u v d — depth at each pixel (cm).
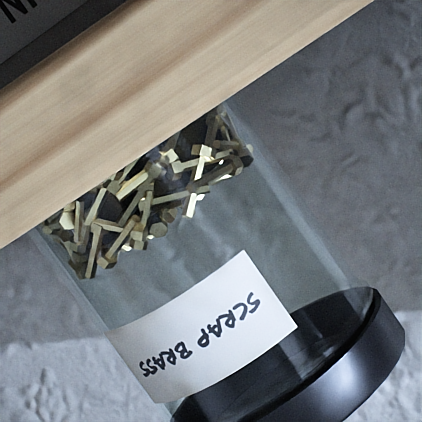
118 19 20.2
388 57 45.8
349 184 47.1
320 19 19.9
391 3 45.3
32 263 49.2
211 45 20.2
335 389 31.1
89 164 20.9
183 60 20.3
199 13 20.0
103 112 20.6
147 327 31.1
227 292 30.6
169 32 20.2
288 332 31.0
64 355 50.1
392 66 45.8
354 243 47.7
